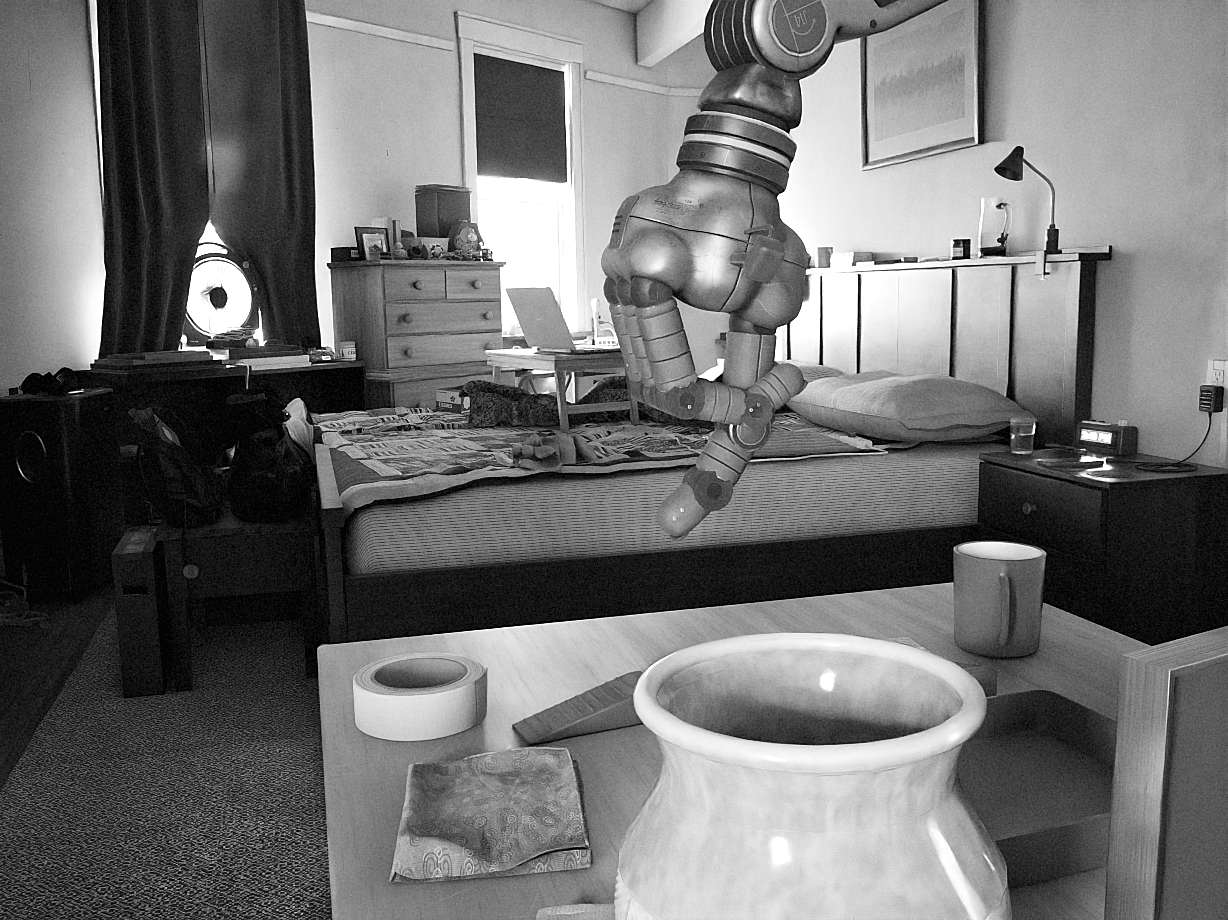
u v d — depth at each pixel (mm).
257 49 5031
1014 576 973
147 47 4617
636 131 7278
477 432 3790
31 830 2244
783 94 779
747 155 773
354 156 5588
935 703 320
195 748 2656
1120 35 3019
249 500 3033
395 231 5390
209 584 3029
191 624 3013
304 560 3091
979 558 982
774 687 353
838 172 4647
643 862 304
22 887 2021
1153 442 2995
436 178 6010
